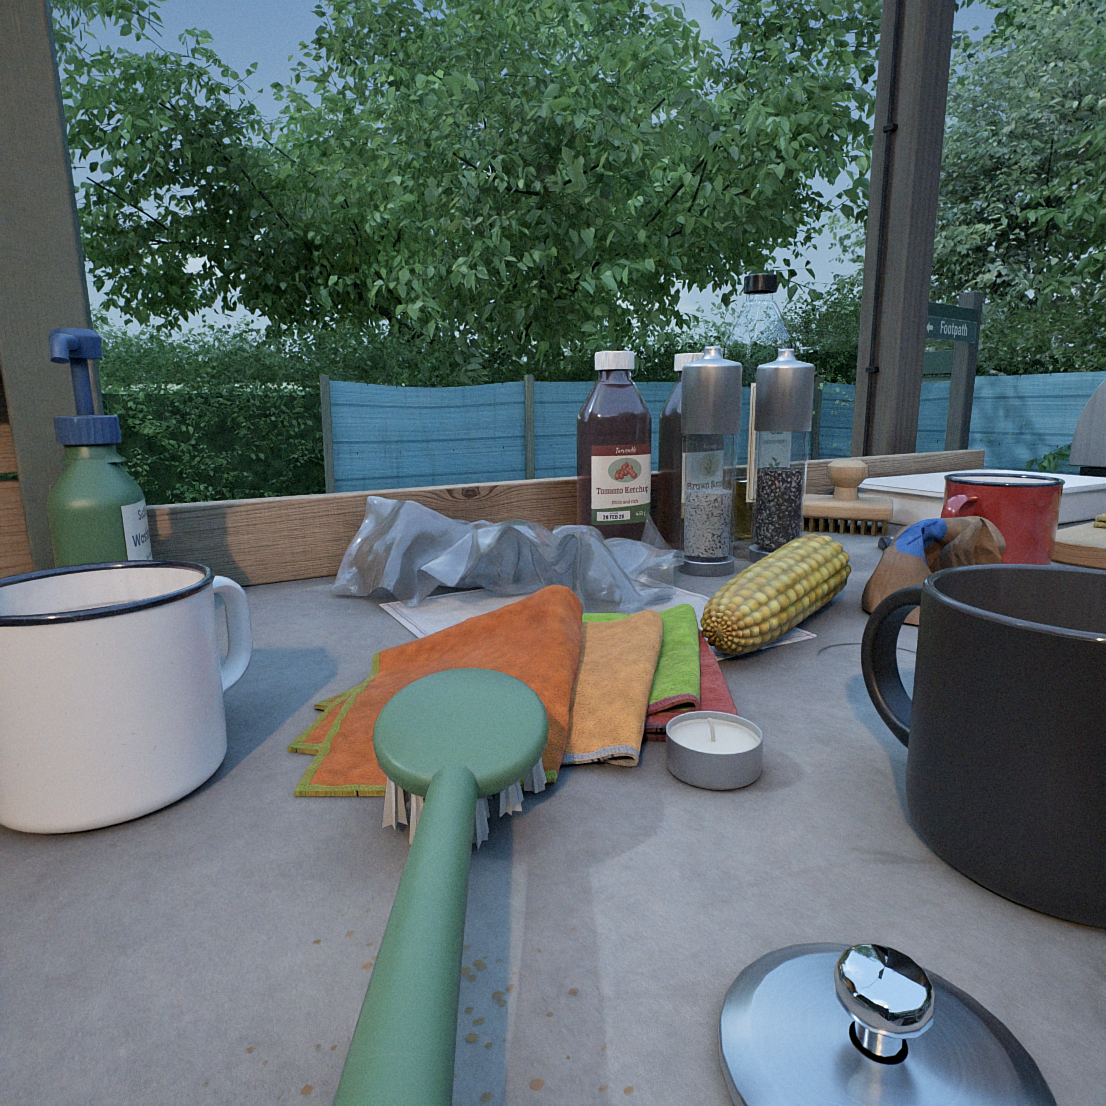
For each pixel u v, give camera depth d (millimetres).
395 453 8136
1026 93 8707
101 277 11920
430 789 212
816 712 340
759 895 214
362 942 197
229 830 250
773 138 8383
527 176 8248
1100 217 6859
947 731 217
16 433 453
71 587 298
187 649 261
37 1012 176
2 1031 170
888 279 1035
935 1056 152
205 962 191
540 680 310
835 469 795
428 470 8344
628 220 11554
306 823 254
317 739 310
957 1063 151
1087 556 621
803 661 406
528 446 8746
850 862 229
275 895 217
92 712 238
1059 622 258
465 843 187
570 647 329
